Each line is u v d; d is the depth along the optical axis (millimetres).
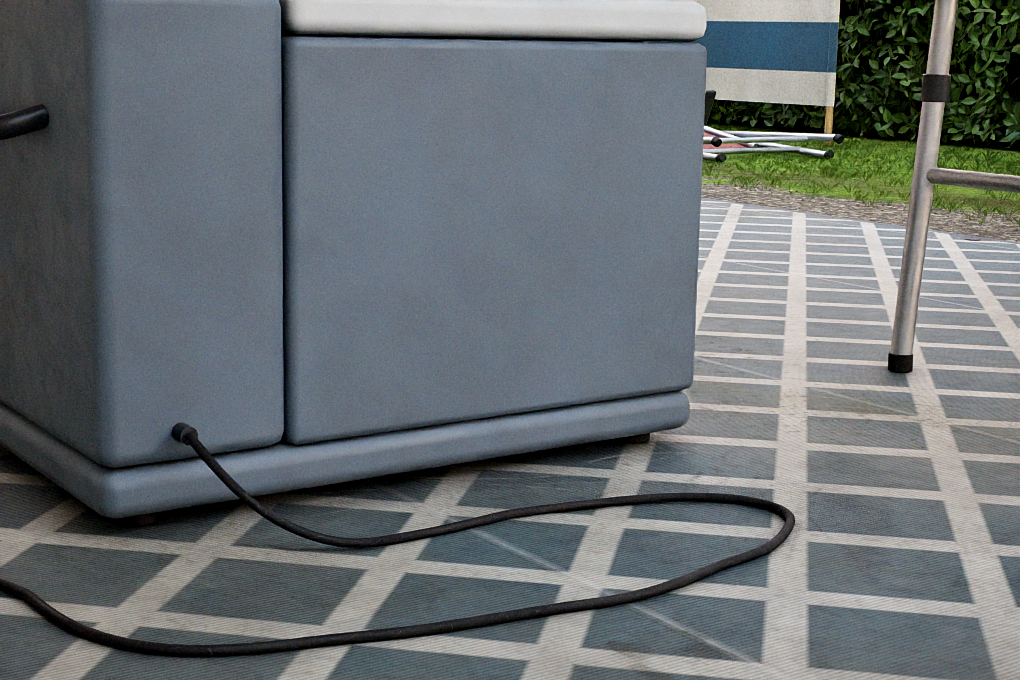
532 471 1360
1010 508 1280
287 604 1035
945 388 1717
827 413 1592
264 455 1218
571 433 1380
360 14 1197
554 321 1349
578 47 1318
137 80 1107
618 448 1441
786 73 5666
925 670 947
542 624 1009
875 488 1329
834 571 1120
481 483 1321
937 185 4058
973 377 1776
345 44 1196
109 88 1097
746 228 3117
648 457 1413
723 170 4496
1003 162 4915
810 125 6265
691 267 1427
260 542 1158
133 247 1125
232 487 1128
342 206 1215
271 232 1185
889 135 5933
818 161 4895
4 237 1275
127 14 1095
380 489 1298
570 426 1378
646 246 1394
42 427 1251
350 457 1256
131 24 1098
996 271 2600
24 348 1259
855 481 1349
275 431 1215
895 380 1753
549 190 1324
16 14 1202
